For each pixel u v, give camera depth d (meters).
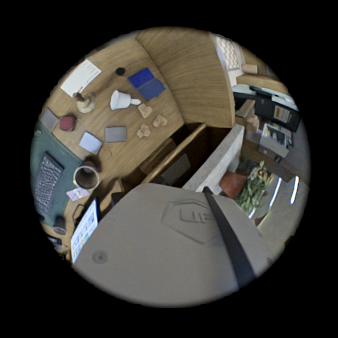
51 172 0.181
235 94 1.401
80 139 0.256
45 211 0.158
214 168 0.254
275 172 0.991
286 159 0.674
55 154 0.189
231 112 0.248
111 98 0.248
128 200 0.052
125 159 0.433
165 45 0.135
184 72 0.228
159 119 0.408
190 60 0.165
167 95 0.383
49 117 0.107
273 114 0.926
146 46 0.156
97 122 0.274
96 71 0.148
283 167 0.773
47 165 0.159
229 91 0.192
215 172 0.271
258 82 1.068
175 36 0.088
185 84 0.283
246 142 1.276
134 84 0.266
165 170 0.402
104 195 0.441
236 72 1.434
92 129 0.274
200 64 0.162
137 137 0.417
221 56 0.105
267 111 1.019
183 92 0.332
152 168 0.504
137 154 0.461
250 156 1.410
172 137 0.536
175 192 0.075
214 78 0.182
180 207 0.055
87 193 0.361
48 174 0.172
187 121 0.506
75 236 0.243
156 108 0.394
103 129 0.305
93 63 0.115
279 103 0.636
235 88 1.454
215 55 0.105
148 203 0.053
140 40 0.124
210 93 0.247
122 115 0.325
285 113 0.635
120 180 0.442
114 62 0.163
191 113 0.422
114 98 0.255
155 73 0.285
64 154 0.224
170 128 0.498
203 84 0.231
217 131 0.384
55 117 0.129
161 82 0.328
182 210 0.051
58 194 0.239
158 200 0.058
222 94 0.215
